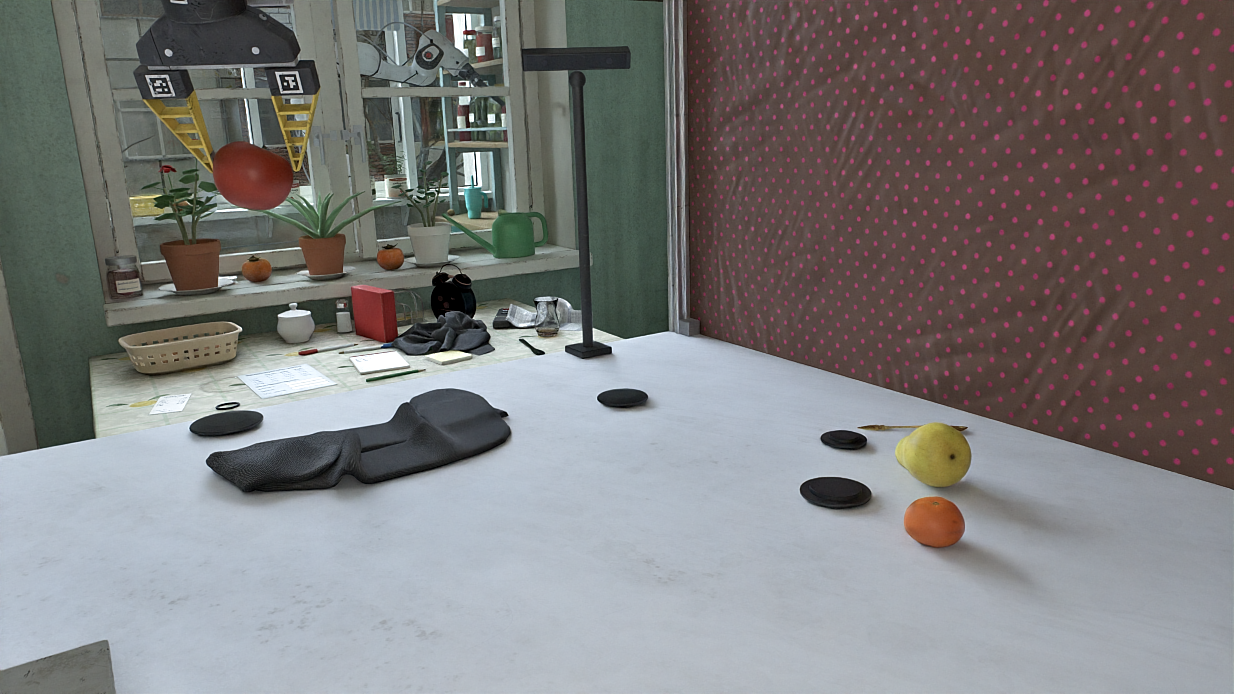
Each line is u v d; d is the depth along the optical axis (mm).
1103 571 730
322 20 2439
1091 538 786
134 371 1919
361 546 817
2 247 1945
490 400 1243
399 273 2372
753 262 1435
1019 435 1042
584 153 1398
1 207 1930
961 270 1103
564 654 639
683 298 1597
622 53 1358
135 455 1072
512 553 794
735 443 1046
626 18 2658
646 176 2806
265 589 745
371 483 955
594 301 2794
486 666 628
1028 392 1051
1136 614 666
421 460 1005
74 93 2126
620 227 2792
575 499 904
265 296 2167
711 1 1419
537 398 1245
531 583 741
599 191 2725
